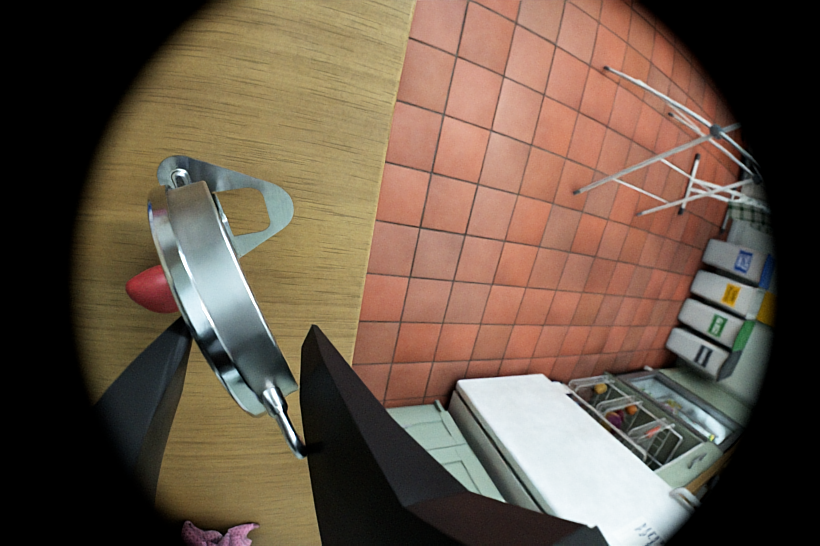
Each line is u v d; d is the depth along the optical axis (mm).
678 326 2219
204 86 127
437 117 1038
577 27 1090
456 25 946
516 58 1057
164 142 129
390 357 1320
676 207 1700
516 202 1275
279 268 170
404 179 1074
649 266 1785
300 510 241
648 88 1011
